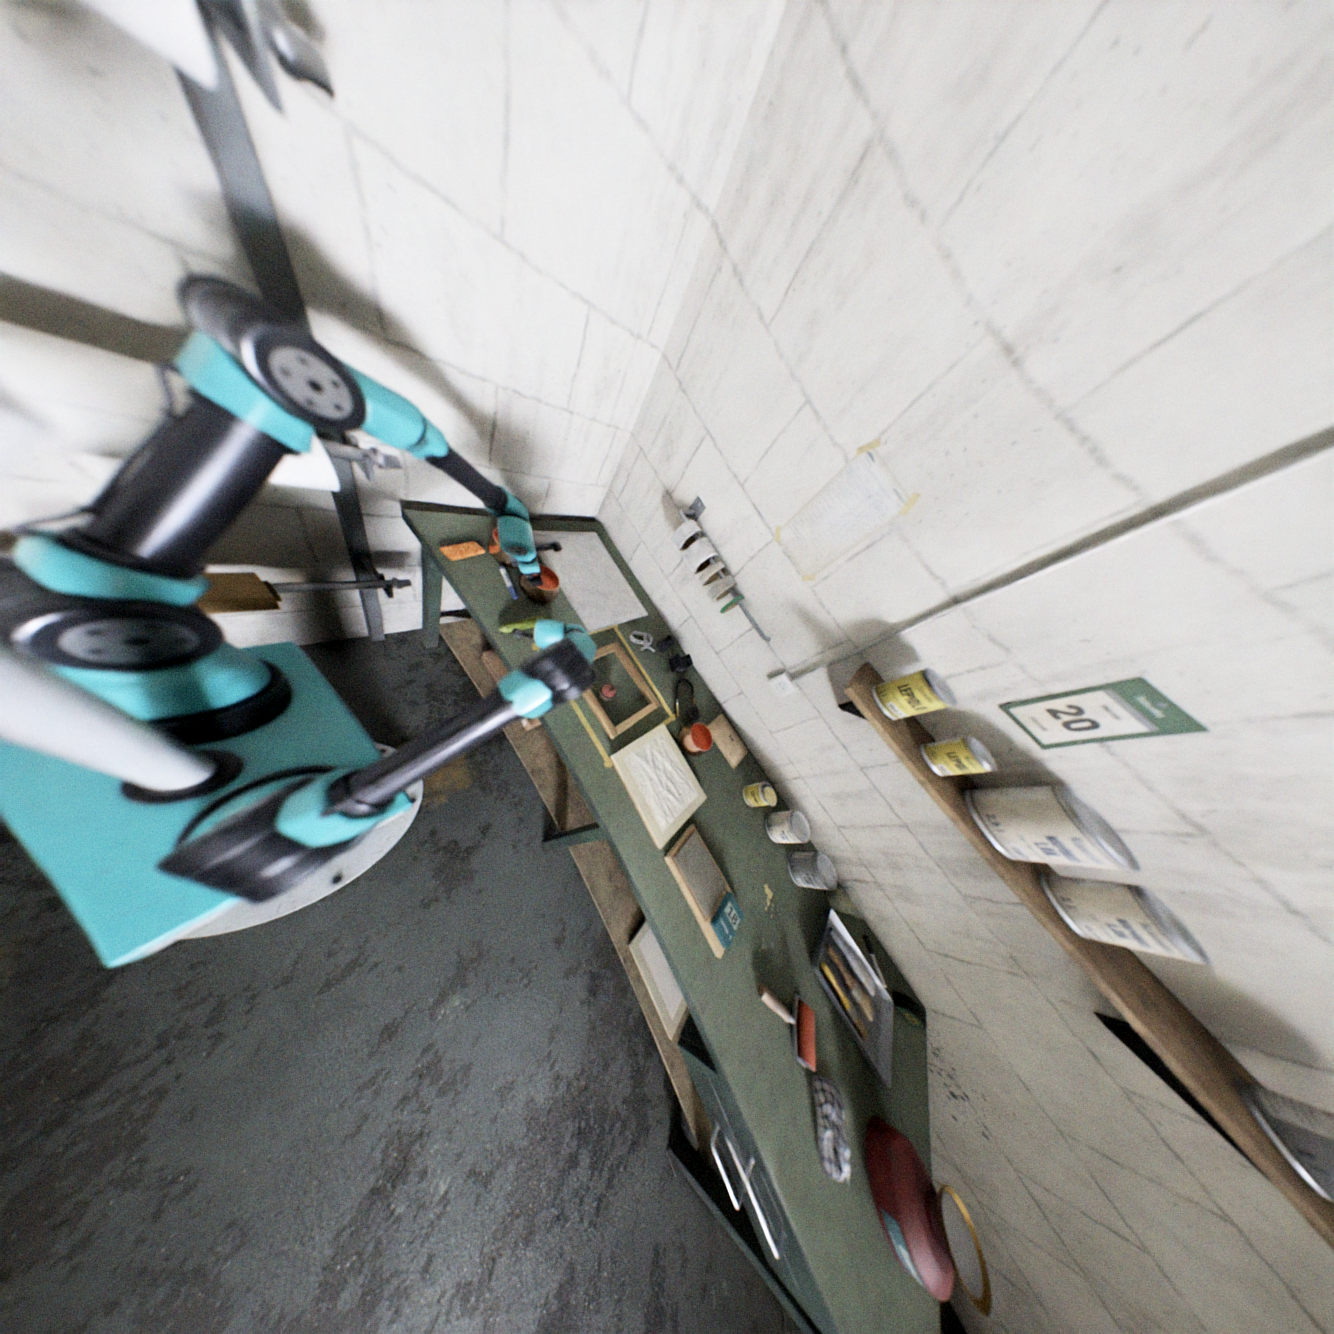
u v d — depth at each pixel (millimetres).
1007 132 751
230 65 634
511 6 700
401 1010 1264
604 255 951
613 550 1629
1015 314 774
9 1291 973
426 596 1414
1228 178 666
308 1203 1116
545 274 914
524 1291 1249
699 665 1573
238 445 574
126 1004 1092
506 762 1685
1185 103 673
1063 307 747
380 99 689
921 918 1321
